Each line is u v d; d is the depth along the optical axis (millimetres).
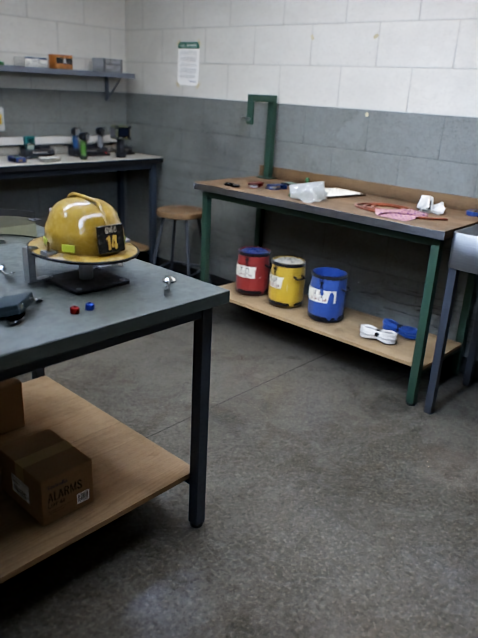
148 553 1944
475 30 2906
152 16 4354
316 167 3693
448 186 3164
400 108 3247
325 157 3634
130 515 2110
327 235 3749
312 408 2890
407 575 1910
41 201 4451
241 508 2175
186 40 4182
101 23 4419
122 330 1524
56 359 1456
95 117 4591
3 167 3656
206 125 4232
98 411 2371
